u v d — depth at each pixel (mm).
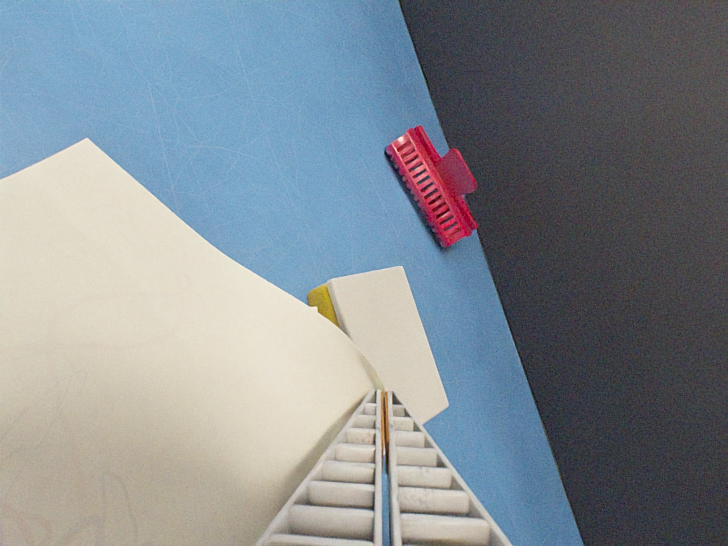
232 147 222
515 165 354
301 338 189
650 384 295
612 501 323
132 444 135
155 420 145
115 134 180
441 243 322
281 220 229
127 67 194
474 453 282
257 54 258
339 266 249
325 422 186
